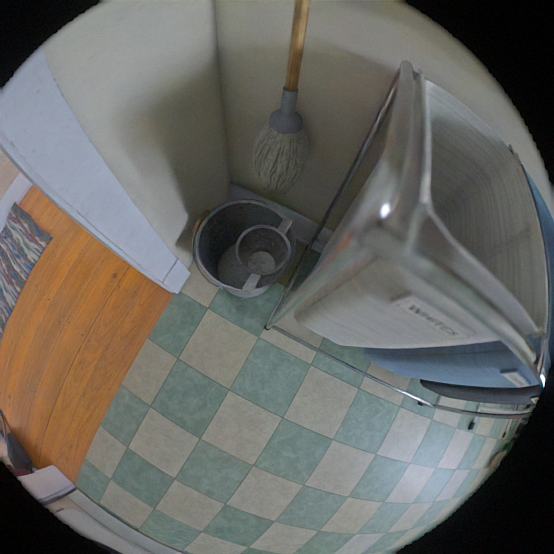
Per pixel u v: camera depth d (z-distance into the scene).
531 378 0.137
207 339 0.845
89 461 0.649
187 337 0.845
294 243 0.691
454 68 0.176
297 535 0.569
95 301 0.876
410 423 0.734
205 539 0.553
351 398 0.780
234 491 0.657
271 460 0.705
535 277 0.130
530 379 0.142
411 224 0.116
